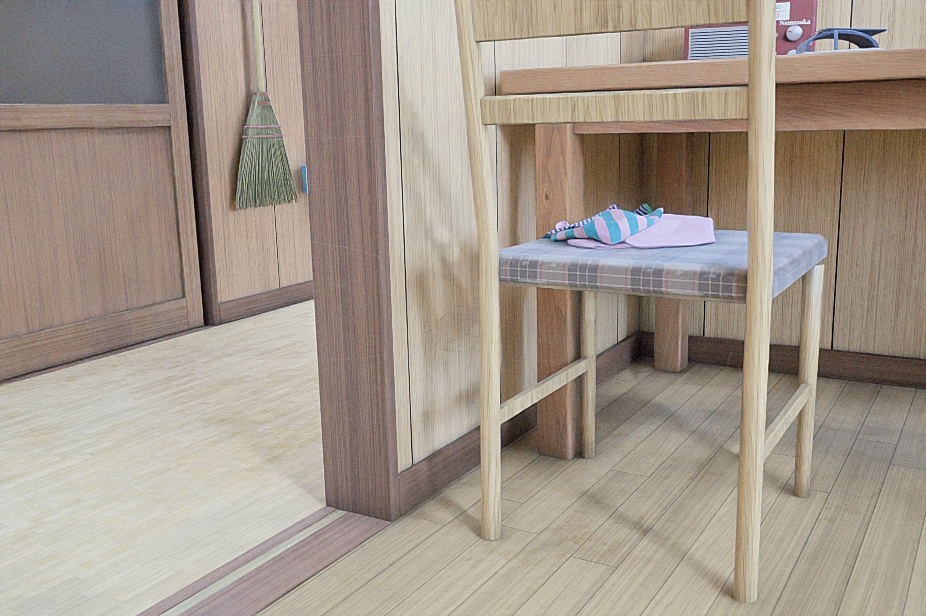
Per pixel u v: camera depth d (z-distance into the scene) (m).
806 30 1.993
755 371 1.175
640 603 1.239
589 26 1.165
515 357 1.869
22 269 2.426
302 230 3.347
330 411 1.527
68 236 2.537
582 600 1.250
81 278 2.584
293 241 3.309
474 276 1.696
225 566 1.364
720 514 1.507
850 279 2.196
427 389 1.587
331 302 1.482
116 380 2.390
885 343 2.182
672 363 2.336
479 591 1.281
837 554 1.362
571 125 1.638
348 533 1.464
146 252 2.773
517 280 1.354
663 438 1.865
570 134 1.638
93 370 2.493
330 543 1.430
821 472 1.671
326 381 1.519
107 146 2.623
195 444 1.897
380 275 1.421
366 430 1.494
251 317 3.123
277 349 2.674
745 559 1.223
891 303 2.159
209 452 1.849
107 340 2.665
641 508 1.537
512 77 1.623
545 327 1.730
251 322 3.045
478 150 1.302
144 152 2.736
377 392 1.467
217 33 2.916
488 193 1.324
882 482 1.619
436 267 1.580
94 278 2.621
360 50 1.362
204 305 3.001
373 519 1.513
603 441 1.856
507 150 1.767
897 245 2.129
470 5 1.239
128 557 1.407
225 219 3.012
